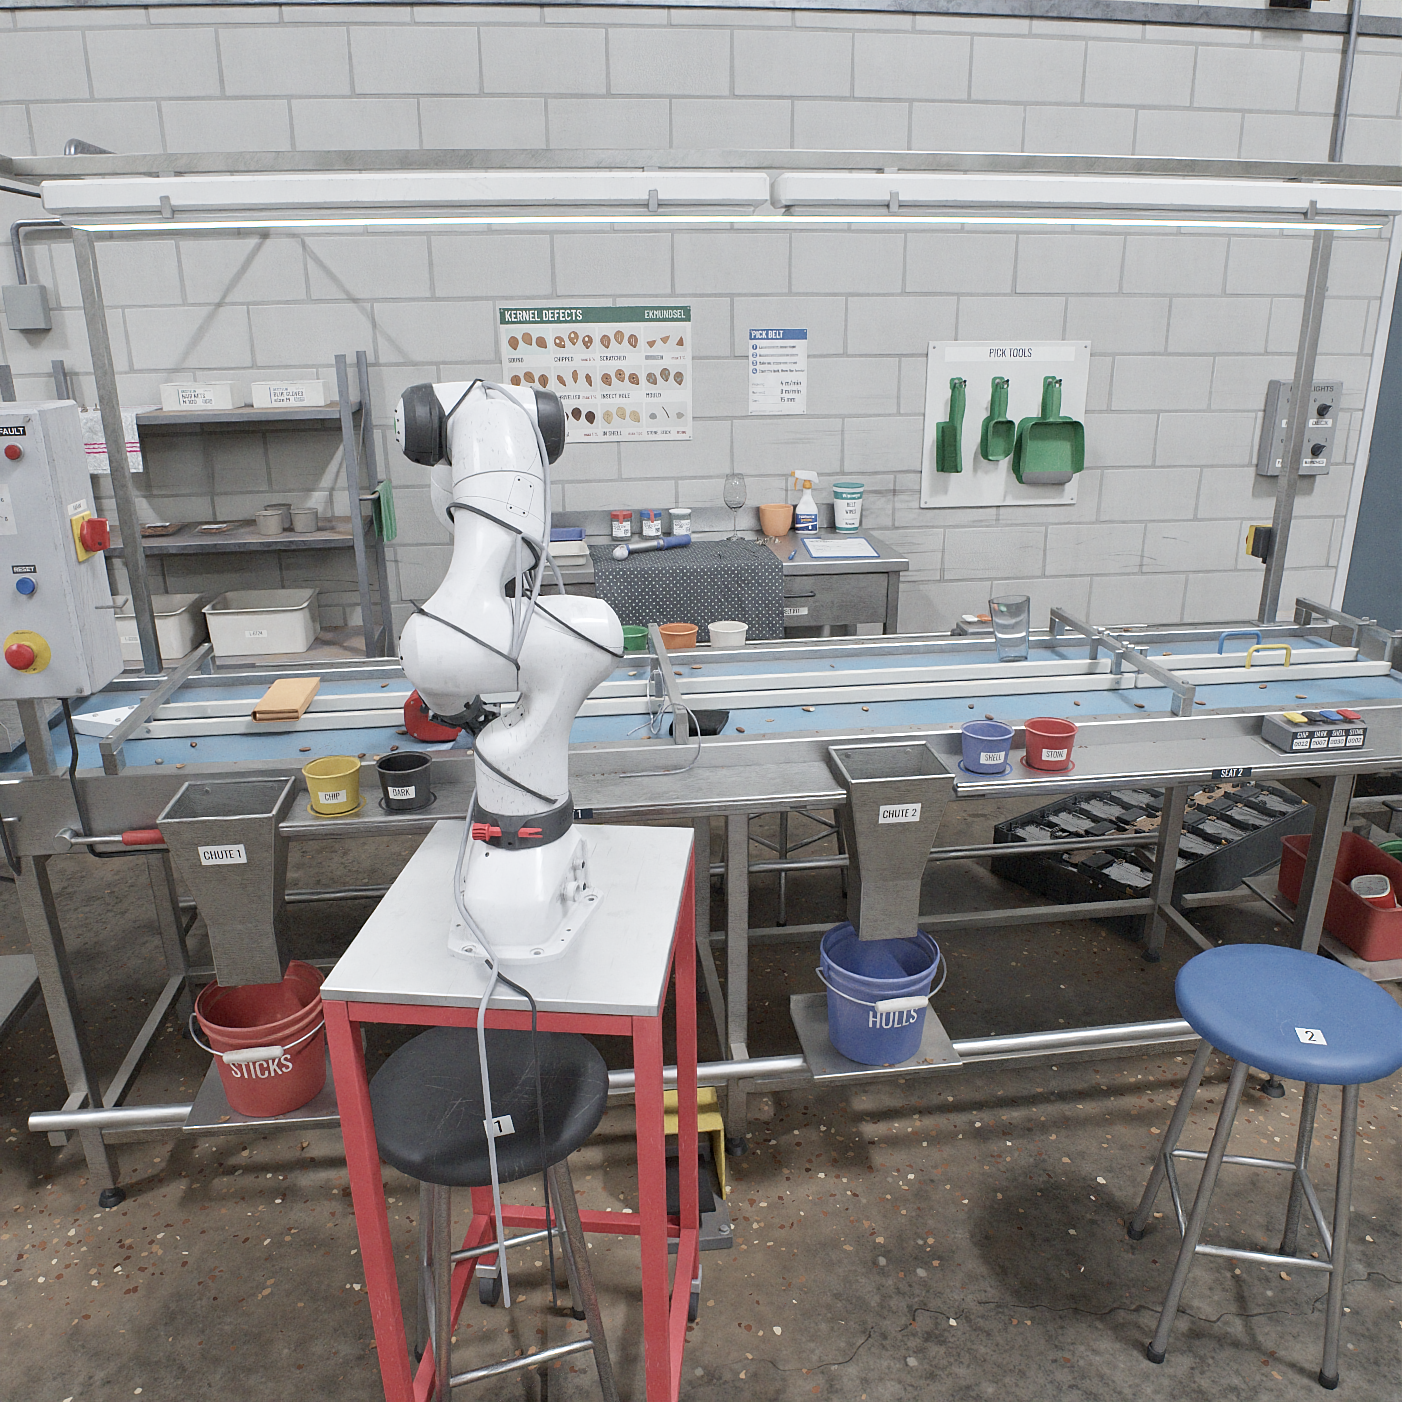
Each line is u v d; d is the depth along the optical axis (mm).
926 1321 1847
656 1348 1344
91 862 3469
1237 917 3078
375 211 1814
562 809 1323
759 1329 1838
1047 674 2337
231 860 1738
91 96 3388
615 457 3957
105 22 3326
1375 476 4330
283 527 3681
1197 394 4134
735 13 3532
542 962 1254
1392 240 4012
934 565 4231
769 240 3777
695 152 1871
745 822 1989
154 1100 2396
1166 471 4219
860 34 3595
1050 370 4027
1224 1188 2116
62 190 1737
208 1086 1958
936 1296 1895
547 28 3484
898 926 1949
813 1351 1796
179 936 2525
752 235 3765
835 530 4043
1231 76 3771
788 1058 2047
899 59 3634
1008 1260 1966
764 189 1866
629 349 3836
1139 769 1908
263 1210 2095
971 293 3916
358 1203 1310
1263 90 3799
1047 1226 2039
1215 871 3131
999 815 3733
